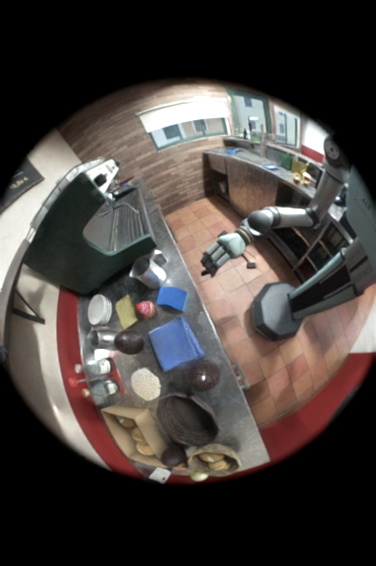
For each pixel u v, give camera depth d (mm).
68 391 199
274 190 759
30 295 227
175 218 1999
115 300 514
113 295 529
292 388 651
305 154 969
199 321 382
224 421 219
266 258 1291
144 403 302
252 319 1042
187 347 353
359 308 524
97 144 634
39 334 216
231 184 1314
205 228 1716
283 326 777
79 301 496
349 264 211
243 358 981
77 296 513
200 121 784
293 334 745
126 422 228
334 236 474
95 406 250
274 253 1281
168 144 1073
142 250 470
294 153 458
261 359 920
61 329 338
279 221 320
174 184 1642
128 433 230
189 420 243
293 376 712
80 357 362
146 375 348
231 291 1276
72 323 414
